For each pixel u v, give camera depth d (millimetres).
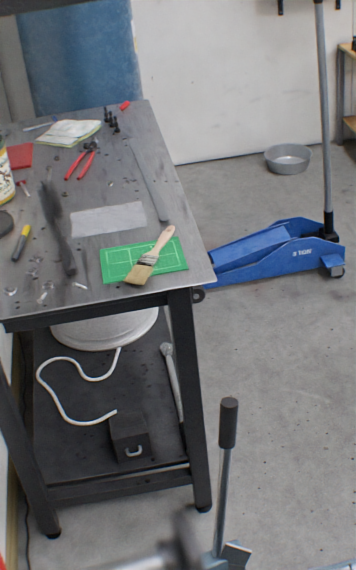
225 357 2433
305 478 1954
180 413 1930
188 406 1629
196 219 3252
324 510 1852
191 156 3720
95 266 1452
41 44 2659
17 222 1650
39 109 2894
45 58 2691
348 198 3272
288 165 3484
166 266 1418
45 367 2189
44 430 1958
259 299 2690
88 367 2168
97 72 2723
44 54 2682
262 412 2194
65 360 2208
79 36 2619
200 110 3573
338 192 3330
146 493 1974
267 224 3148
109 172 1822
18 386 2381
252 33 3372
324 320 2541
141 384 2080
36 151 1999
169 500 1944
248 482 1968
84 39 2630
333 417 2139
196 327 2590
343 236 2999
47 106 2837
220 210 3299
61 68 2697
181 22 3286
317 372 2317
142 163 1834
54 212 1596
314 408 2181
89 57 2677
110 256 1472
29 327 1478
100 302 1421
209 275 1380
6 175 1714
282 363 2375
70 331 2237
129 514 1916
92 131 2065
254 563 1739
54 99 2795
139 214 1615
